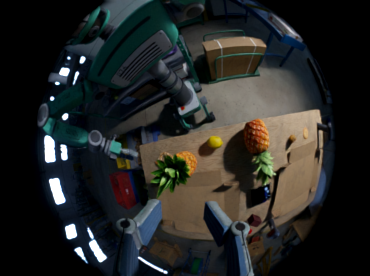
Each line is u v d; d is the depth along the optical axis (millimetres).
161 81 486
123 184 1107
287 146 280
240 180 379
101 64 164
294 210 196
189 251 1209
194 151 457
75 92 157
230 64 780
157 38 195
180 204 489
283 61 540
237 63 749
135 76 322
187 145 469
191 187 462
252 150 290
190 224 465
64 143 124
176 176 271
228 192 390
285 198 257
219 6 551
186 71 1028
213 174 407
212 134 425
